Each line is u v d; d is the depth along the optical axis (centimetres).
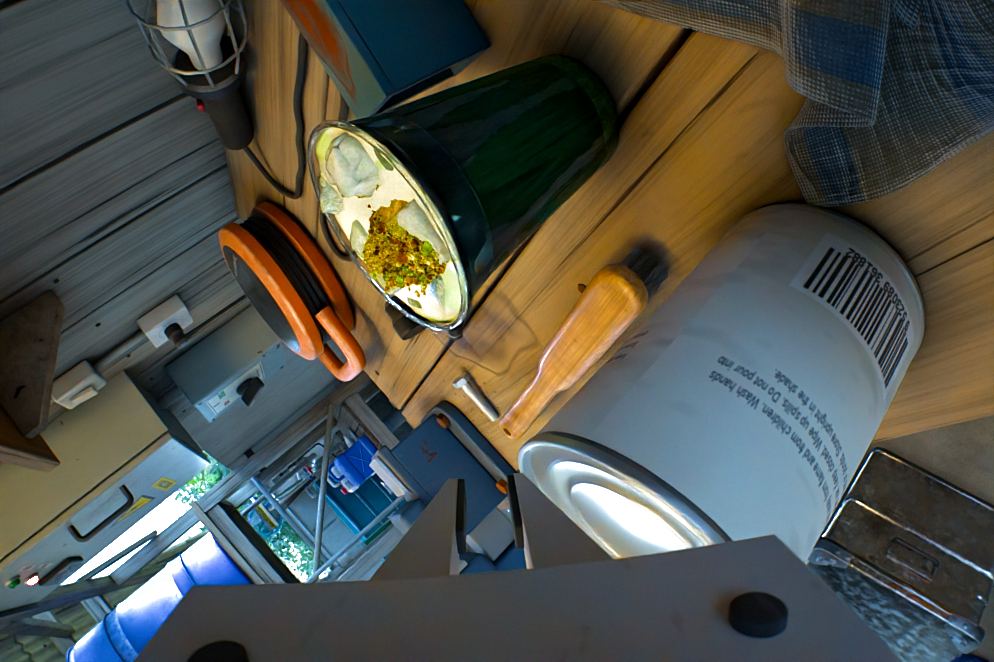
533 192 23.6
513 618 6.0
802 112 19.4
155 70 55.4
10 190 52.2
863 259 20.5
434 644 5.6
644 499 16.8
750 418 16.6
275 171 65.4
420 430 70.0
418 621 6.0
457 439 71.3
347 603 6.3
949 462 127.6
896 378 20.3
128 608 239.5
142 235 76.5
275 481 402.4
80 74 48.5
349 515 561.6
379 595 6.5
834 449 17.3
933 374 23.3
